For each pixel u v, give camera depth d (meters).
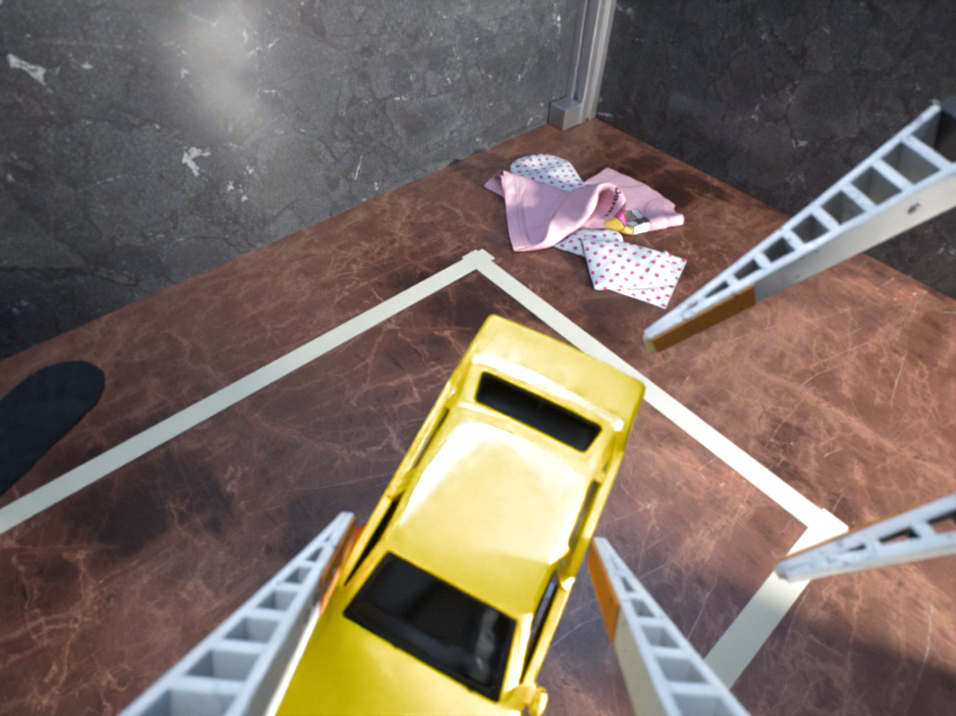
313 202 0.707
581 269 0.682
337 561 0.160
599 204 0.750
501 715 0.158
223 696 0.103
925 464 0.514
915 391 0.571
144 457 0.498
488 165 0.833
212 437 0.513
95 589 0.423
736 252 0.712
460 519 0.163
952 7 0.537
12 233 0.505
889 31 0.584
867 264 0.704
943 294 0.670
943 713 0.384
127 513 0.463
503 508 0.164
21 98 0.453
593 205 0.715
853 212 0.178
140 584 0.426
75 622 0.407
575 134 0.901
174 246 0.617
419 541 0.161
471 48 0.728
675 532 0.465
